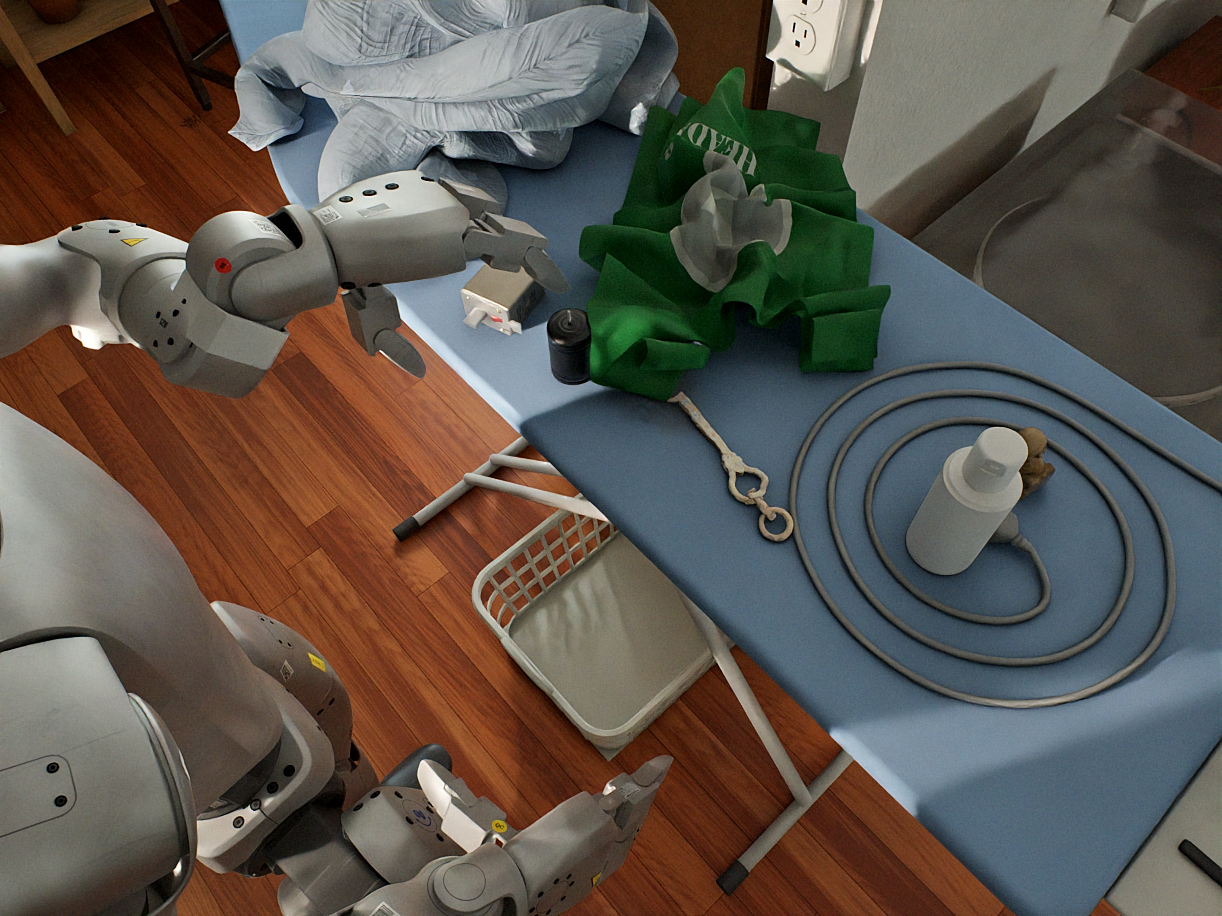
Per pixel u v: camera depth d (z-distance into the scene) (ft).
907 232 3.612
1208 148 3.942
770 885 4.204
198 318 1.561
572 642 4.845
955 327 2.271
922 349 2.236
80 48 7.877
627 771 4.495
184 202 6.793
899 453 2.076
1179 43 4.591
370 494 5.388
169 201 6.803
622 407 2.165
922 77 2.812
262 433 5.645
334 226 1.639
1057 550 1.935
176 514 5.348
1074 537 1.950
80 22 6.949
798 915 4.134
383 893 1.710
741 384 2.193
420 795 2.451
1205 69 4.233
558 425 2.142
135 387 5.864
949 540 1.785
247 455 5.559
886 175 3.105
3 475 1.188
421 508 5.328
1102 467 2.042
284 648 2.648
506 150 2.571
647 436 2.119
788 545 1.958
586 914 4.158
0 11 6.389
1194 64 4.255
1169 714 1.743
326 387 5.825
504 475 5.436
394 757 4.560
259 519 5.316
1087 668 1.796
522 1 2.343
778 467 2.064
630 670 4.754
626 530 2.005
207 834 2.022
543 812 4.401
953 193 3.692
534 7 2.348
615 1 2.611
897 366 2.210
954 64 2.912
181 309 1.587
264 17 3.075
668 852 4.291
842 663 1.814
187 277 1.608
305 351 5.990
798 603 1.885
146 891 1.149
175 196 6.831
